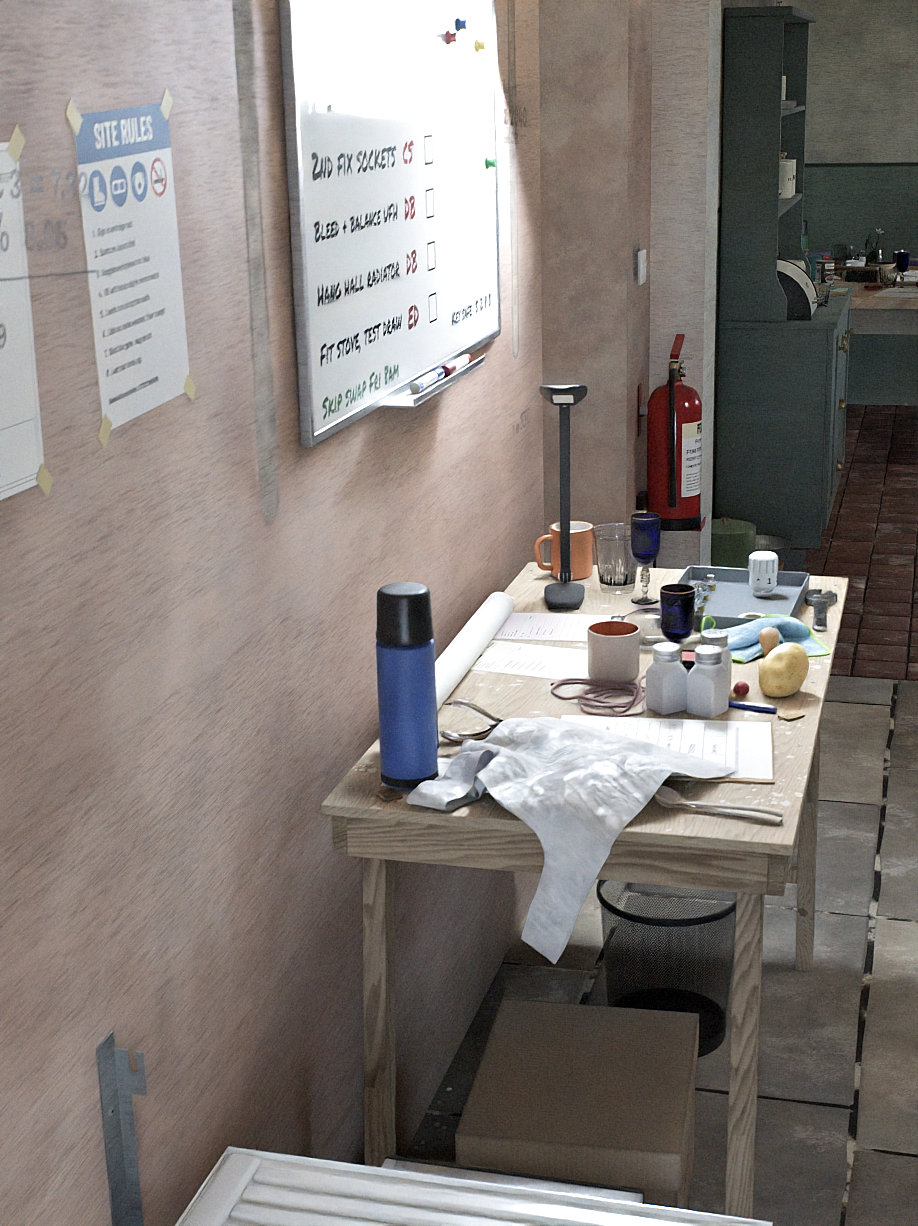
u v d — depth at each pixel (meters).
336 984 2.498
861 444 8.286
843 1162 2.851
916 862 3.916
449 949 3.105
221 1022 2.083
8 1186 1.603
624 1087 2.601
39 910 1.632
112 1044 1.792
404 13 2.519
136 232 1.750
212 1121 2.073
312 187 2.193
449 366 2.731
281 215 2.130
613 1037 2.735
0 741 1.546
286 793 2.257
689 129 4.695
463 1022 3.233
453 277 2.846
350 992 2.563
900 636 5.474
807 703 2.587
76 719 1.683
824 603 3.032
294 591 2.245
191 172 1.871
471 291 2.960
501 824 2.208
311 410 2.221
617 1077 2.627
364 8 2.348
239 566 2.061
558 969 3.494
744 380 6.391
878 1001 3.337
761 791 2.274
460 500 3.013
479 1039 3.236
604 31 4.322
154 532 1.830
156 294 1.802
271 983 2.241
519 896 3.640
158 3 1.771
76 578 1.667
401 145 2.539
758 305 6.303
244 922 2.138
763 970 3.462
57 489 1.622
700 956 3.302
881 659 5.266
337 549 2.399
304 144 2.157
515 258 3.304
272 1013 2.250
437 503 2.873
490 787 2.224
